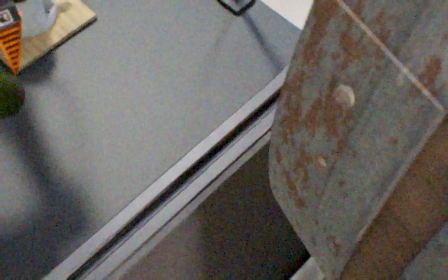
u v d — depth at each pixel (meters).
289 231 0.783
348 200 0.231
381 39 0.192
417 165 0.197
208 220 0.484
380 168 0.207
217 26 1.359
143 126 1.230
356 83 0.204
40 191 1.153
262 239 0.688
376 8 0.191
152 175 1.179
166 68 1.299
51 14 1.311
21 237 1.109
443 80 0.177
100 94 1.261
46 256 1.094
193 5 1.384
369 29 0.195
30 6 1.262
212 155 0.471
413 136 0.189
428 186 0.196
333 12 0.204
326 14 0.207
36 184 1.160
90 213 1.137
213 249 0.554
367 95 0.201
